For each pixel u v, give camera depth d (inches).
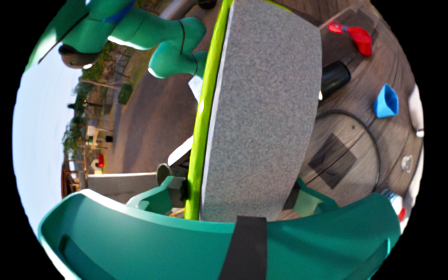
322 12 24.87
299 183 3.14
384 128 6.30
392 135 5.31
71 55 3.56
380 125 6.74
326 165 10.73
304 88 2.11
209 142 2.64
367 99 7.82
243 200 2.69
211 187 2.50
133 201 2.56
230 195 2.61
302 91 2.13
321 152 11.17
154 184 38.00
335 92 10.34
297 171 2.64
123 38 8.35
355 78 8.58
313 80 2.08
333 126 10.55
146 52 124.07
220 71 2.21
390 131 5.57
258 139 2.31
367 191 7.21
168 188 3.28
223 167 2.40
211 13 71.00
